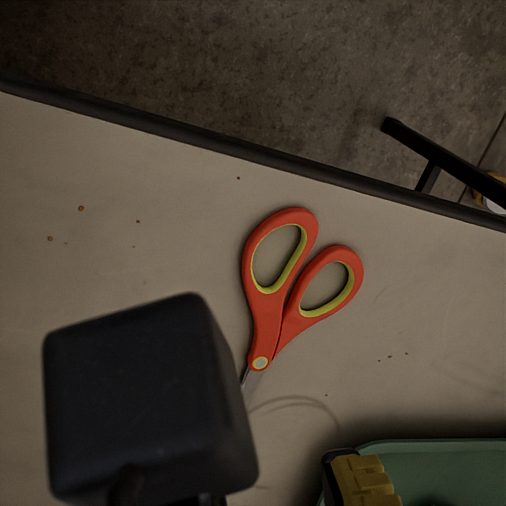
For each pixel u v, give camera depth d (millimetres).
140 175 298
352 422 426
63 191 291
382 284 375
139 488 71
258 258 340
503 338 429
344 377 403
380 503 186
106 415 77
